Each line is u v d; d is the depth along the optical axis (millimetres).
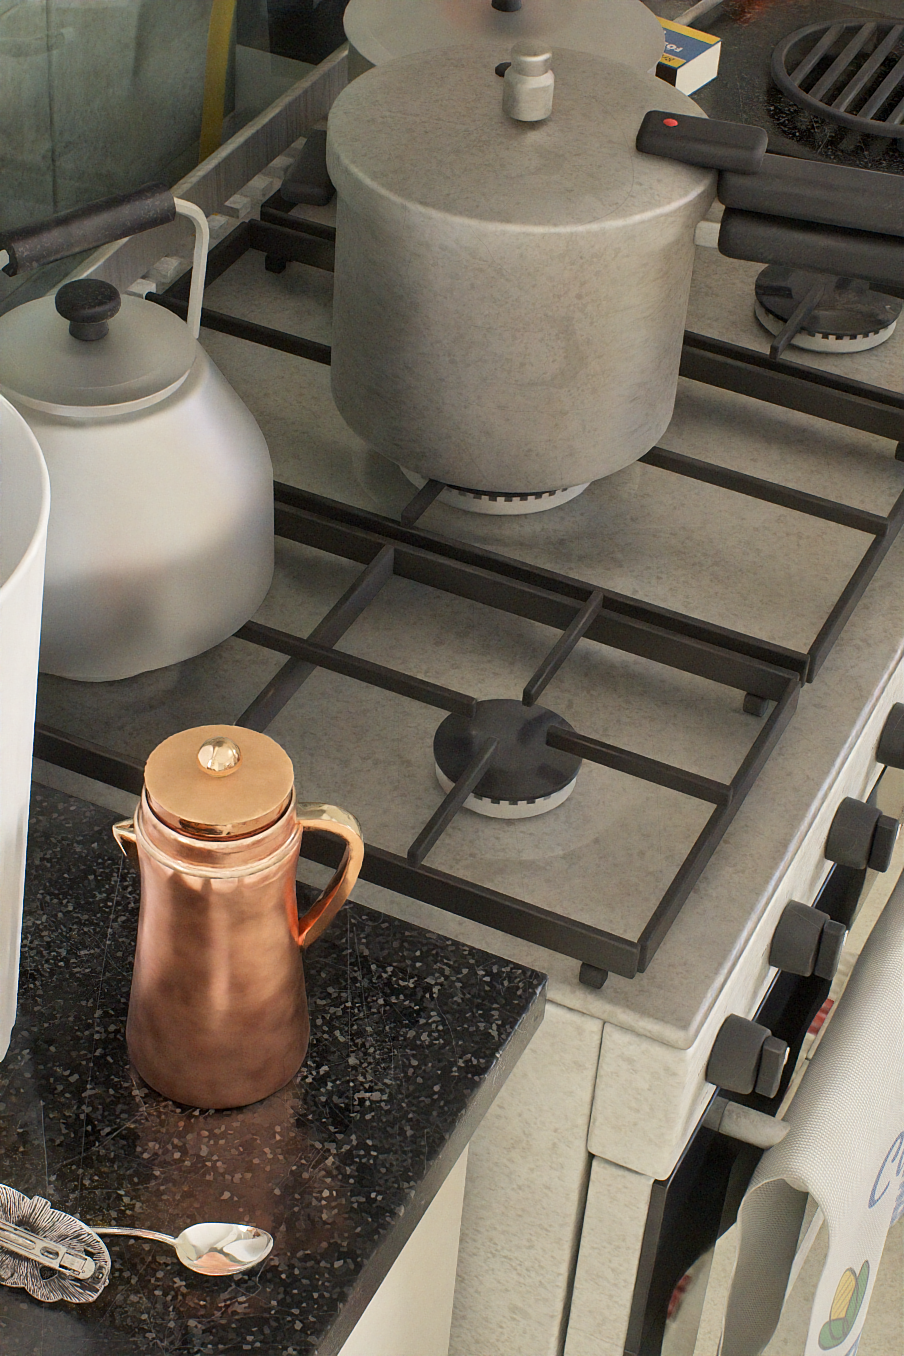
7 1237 1031
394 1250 1078
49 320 1287
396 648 1403
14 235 1212
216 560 1289
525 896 1262
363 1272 1046
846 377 1580
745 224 1396
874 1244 1519
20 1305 1023
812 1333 1457
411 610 1429
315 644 1334
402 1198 1076
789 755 1354
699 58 1850
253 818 1017
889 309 1667
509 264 1339
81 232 1229
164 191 1255
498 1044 1146
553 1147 1281
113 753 1275
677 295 1419
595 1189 1291
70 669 1294
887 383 1638
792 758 1353
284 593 1434
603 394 1413
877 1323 2144
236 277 1688
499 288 1357
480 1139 1302
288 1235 1058
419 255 1362
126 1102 1107
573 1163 1282
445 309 1373
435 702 1316
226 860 1025
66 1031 1136
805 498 1463
